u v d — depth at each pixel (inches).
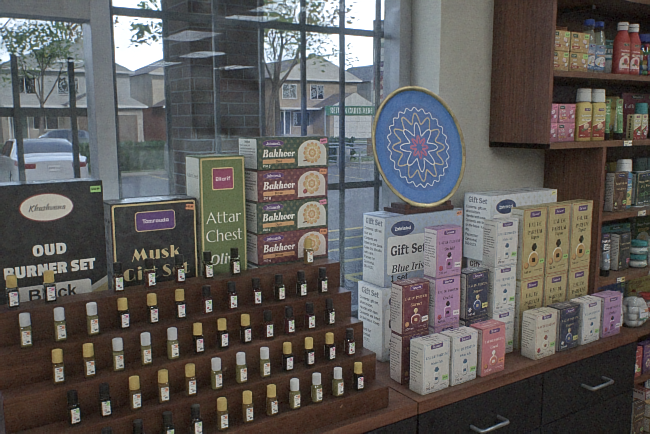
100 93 58.45
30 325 46.16
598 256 81.32
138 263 53.39
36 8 54.75
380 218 65.49
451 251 62.50
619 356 74.65
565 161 83.66
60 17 55.93
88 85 59.70
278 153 58.63
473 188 79.59
